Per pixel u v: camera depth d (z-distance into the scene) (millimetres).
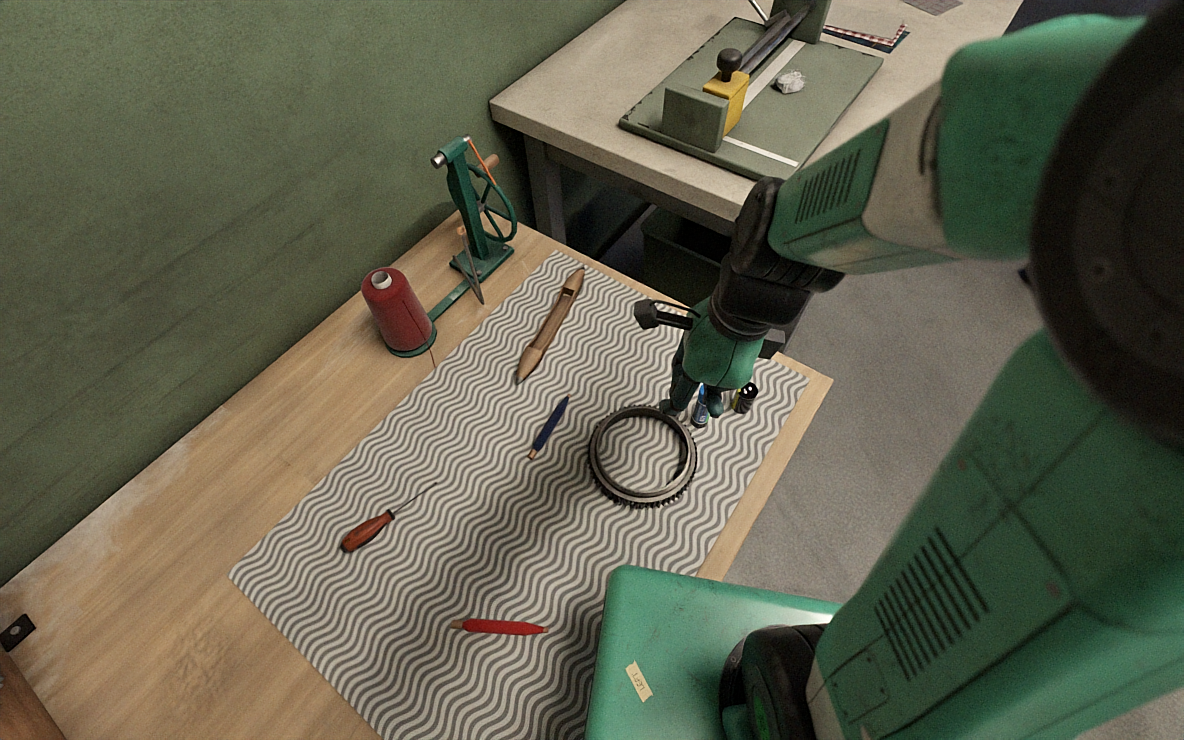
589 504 750
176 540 745
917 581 214
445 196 1055
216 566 724
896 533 230
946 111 179
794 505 1487
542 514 745
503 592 692
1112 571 134
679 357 561
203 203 698
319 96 754
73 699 645
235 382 870
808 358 1746
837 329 1804
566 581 696
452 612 681
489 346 903
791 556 1415
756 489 755
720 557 707
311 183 809
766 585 1378
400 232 1004
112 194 614
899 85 996
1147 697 184
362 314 953
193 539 745
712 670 484
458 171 832
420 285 985
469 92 976
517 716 618
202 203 697
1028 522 158
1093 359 124
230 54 642
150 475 799
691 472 750
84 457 732
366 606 688
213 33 618
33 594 713
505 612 679
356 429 829
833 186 269
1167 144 104
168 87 608
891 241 234
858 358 1739
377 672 648
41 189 562
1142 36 108
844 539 1433
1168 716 1201
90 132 572
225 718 629
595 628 665
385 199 938
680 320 495
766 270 376
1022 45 153
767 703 360
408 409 843
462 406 842
